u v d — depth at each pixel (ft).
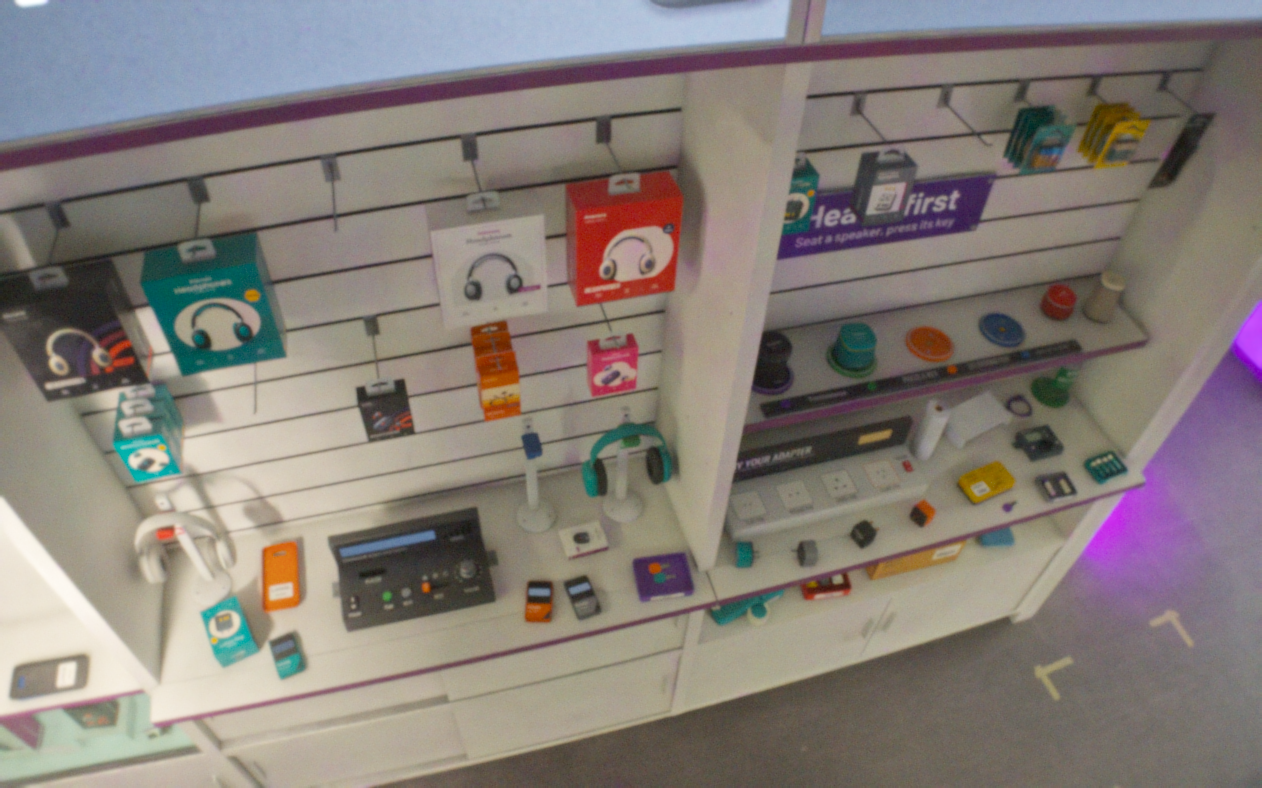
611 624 6.034
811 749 8.424
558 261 5.371
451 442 6.295
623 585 6.246
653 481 6.324
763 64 3.449
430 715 7.123
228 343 4.419
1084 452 7.197
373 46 2.991
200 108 2.942
